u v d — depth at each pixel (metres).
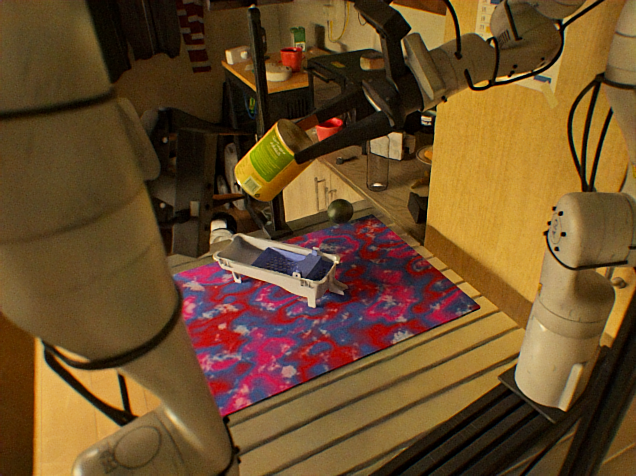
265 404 0.814
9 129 0.209
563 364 0.681
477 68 0.665
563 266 0.599
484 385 0.825
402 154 1.798
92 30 0.227
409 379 0.843
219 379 0.858
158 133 0.538
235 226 2.832
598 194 0.589
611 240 0.565
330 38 2.685
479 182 1.064
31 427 1.884
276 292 1.045
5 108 0.209
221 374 0.867
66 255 0.230
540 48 0.650
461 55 0.659
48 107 0.209
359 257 1.135
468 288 1.032
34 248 0.224
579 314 0.629
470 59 0.659
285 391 0.834
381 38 0.650
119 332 0.261
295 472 0.714
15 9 0.206
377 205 1.571
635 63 0.481
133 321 0.264
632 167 0.566
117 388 2.018
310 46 2.944
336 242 1.190
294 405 0.810
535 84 0.859
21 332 2.321
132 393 1.993
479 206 1.086
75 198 0.224
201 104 3.334
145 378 0.297
